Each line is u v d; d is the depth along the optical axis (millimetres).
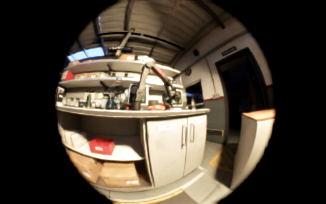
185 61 2352
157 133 385
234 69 1694
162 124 408
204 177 384
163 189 311
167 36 1603
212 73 1368
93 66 553
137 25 1001
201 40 1440
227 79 2654
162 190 296
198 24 930
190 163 474
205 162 664
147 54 2435
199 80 1849
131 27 1025
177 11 625
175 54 2509
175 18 879
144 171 491
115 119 771
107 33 685
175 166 400
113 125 742
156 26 1174
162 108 474
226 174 255
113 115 260
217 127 1222
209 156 778
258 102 496
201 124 585
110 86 805
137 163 618
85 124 491
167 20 899
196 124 549
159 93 1198
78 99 382
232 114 2118
